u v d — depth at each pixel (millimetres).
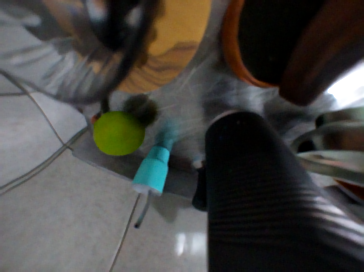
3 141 98
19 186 115
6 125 95
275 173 56
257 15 51
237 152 81
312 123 118
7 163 106
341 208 157
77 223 114
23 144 110
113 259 106
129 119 123
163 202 196
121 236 128
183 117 146
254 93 110
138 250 123
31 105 105
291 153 70
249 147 78
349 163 102
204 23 58
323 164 117
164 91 125
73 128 195
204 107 131
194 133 163
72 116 183
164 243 144
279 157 64
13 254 92
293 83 54
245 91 110
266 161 64
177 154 206
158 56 75
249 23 54
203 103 128
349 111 80
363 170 97
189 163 222
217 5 68
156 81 88
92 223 123
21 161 114
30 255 93
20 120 101
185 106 134
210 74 105
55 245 98
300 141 95
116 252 112
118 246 117
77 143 198
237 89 111
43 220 105
